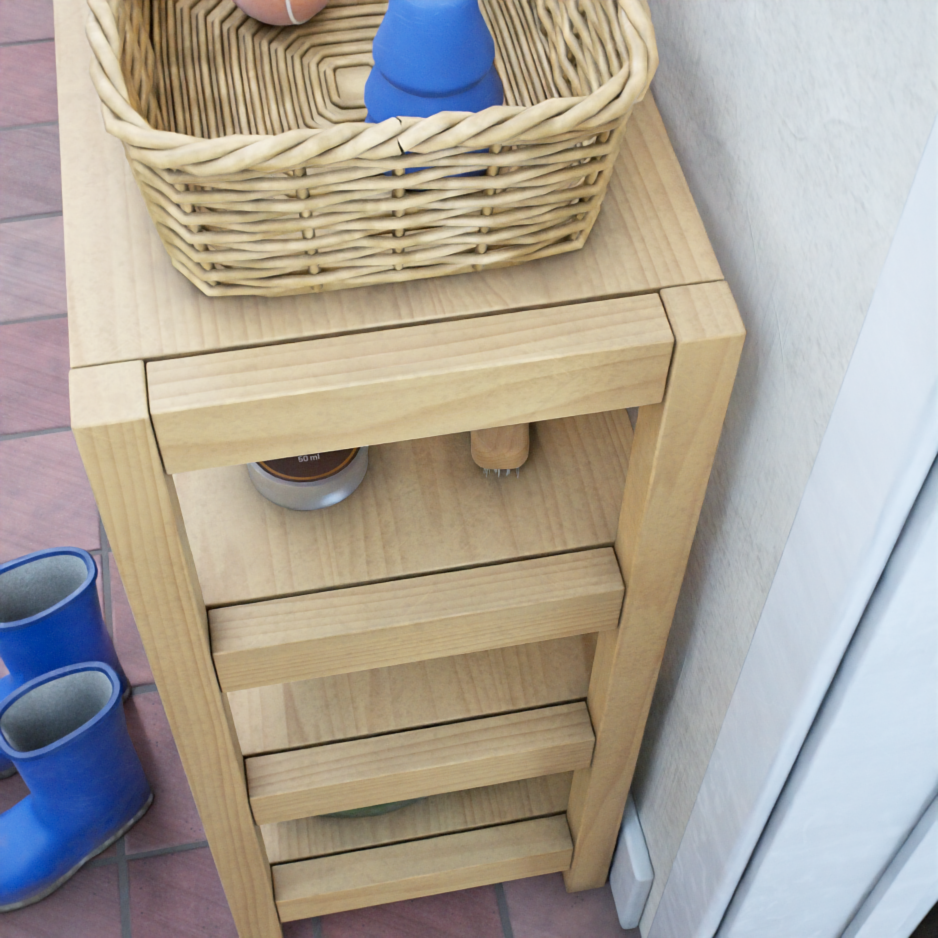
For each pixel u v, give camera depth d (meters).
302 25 0.792
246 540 0.873
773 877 0.883
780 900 0.922
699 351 0.688
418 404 0.682
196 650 0.818
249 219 0.632
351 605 0.849
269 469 0.871
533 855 1.180
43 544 1.460
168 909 1.251
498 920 1.250
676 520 0.805
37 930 1.240
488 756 1.013
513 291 0.695
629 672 0.944
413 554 0.870
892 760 0.765
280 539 0.874
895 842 0.874
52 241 1.698
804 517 0.663
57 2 0.814
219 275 0.668
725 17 0.712
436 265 0.691
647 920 1.209
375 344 0.676
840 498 0.616
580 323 0.685
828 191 0.618
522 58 0.779
